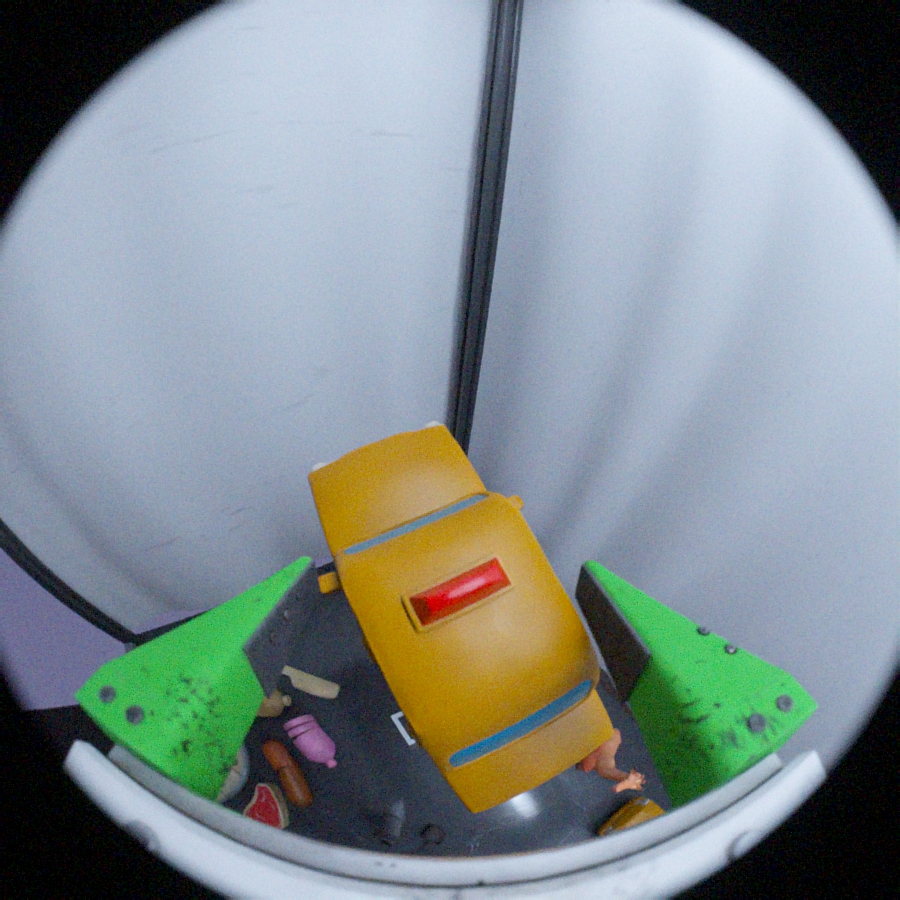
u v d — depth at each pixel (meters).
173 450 0.235
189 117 0.084
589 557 0.326
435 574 0.083
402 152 0.188
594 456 0.272
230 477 0.295
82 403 0.144
